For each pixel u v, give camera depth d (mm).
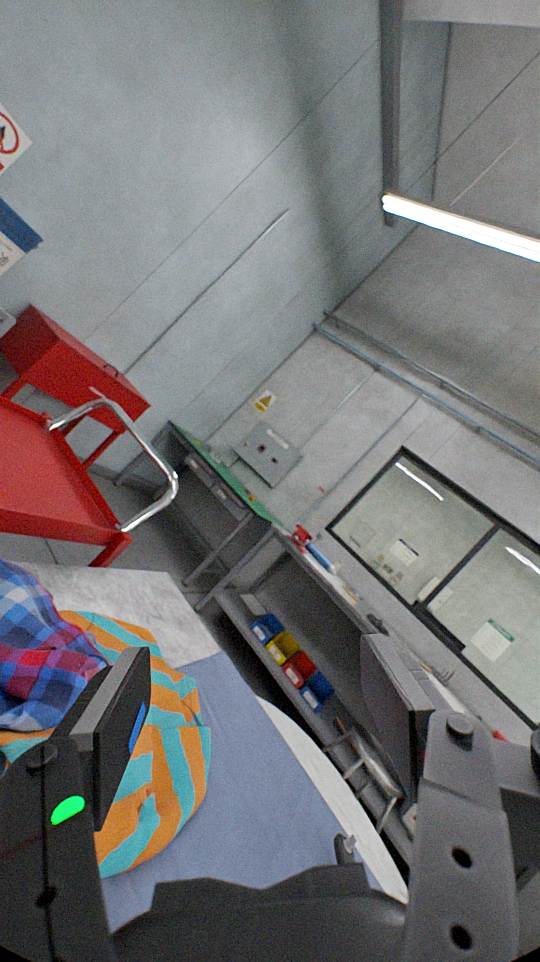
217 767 421
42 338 1823
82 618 445
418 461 3156
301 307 3545
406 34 2511
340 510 3207
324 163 2696
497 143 3032
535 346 3094
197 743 401
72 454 901
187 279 2552
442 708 89
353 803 1329
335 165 2771
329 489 3262
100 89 1686
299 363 3836
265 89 2133
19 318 1959
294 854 410
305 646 2884
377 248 3745
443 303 3523
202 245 2466
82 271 2086
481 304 3389
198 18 1761
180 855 317
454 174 3471
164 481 3853
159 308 2552
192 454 3099
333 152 2689
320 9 2077
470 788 63
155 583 656
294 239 2956
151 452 881
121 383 2166
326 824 489
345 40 2268
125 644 464
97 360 2161
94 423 2800
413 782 83
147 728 367
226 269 2711
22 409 896
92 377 2020
